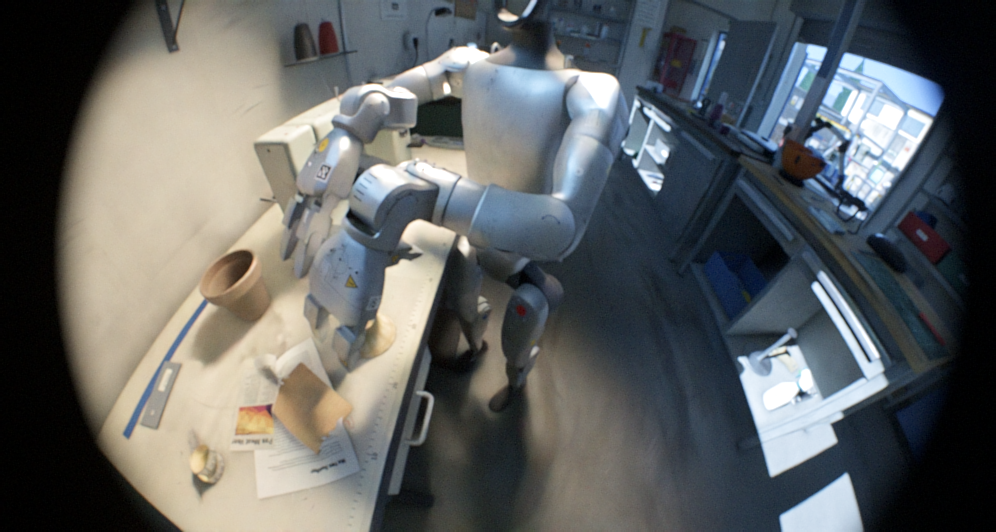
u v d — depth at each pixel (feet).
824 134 22.314
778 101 8.171
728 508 2.299
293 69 1.866
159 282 1.005
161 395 0.739
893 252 1.826
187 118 1.039
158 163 0.913
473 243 0.893
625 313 4.679
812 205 2.677
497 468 2.788
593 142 0.912
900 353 1.148
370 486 0.798
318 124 1.254
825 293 2.099
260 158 1.101
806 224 2.419
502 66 1.126
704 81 13.671
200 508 0.504
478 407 3.331
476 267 2.507
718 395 3.552
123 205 0.728
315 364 1.114
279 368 1.055
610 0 8.484
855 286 1.770
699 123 4.810
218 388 0.895
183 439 0.664
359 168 1.043
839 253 1.938
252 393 0.930
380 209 0.681
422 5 4.006
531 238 0.855
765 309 3.330
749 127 9.888
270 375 0.992
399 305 1.442
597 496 2.580
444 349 3.420
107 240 0.648
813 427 2.777
